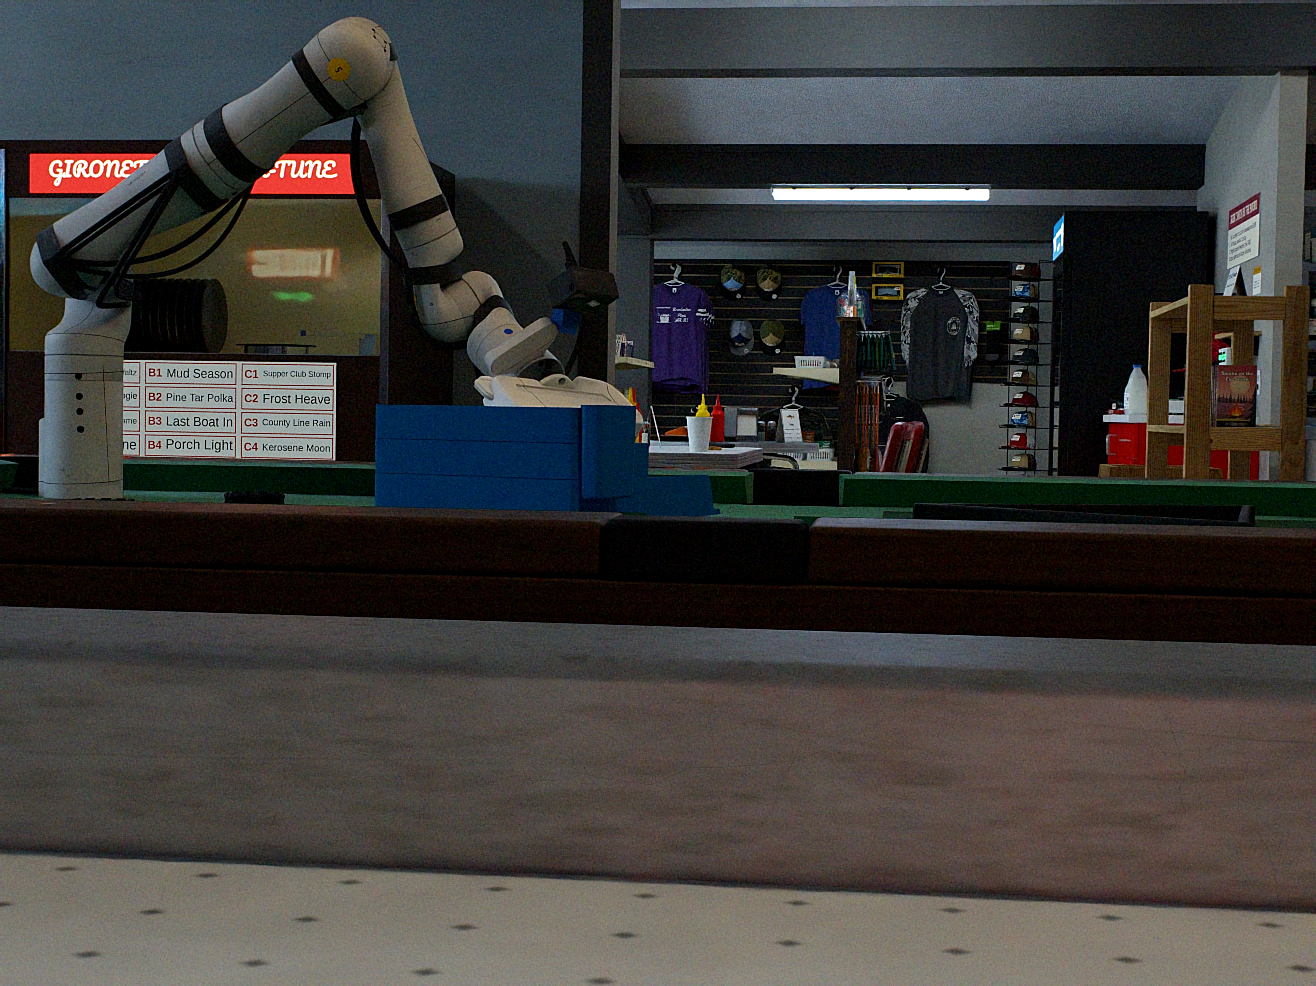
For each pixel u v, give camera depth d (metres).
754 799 0.406
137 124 4.763
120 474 2.414
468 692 0.413
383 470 2.012
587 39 4.618
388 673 0.415
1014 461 13.408
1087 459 10.818
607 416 1.903
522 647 0.426
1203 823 0.396
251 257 4.683
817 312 13.715
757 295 13.982
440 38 4.665
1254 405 5.628
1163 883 0.397
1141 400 9.722
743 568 1.357
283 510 1.442
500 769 0.413
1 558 1.426
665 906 0.387
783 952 0.355
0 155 4.154
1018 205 12.626
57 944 0.352
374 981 0.333
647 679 0.409
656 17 9.219
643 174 11.591
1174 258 10.723
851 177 11.444
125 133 4.768
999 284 13.773
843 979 0.339
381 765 0.416
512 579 1.379
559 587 1.375
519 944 0.357
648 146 11.563
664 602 1.367
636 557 1.366
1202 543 1.321
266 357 4.106
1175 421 9.339
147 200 2.296
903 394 13.901
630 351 12.251
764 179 11.505
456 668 0.414
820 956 0.353
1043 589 1.350
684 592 1.365
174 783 0.422
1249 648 0.447
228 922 0.369
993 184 11.349
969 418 13.851
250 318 4.689
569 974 0.339
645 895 0.395
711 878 0.408
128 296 2.402
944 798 0.402
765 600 1.358
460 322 2.351
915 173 11.398
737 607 1.361
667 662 0.410
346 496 2.571
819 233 12.804
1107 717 0.397
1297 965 0.352
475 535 1.381
